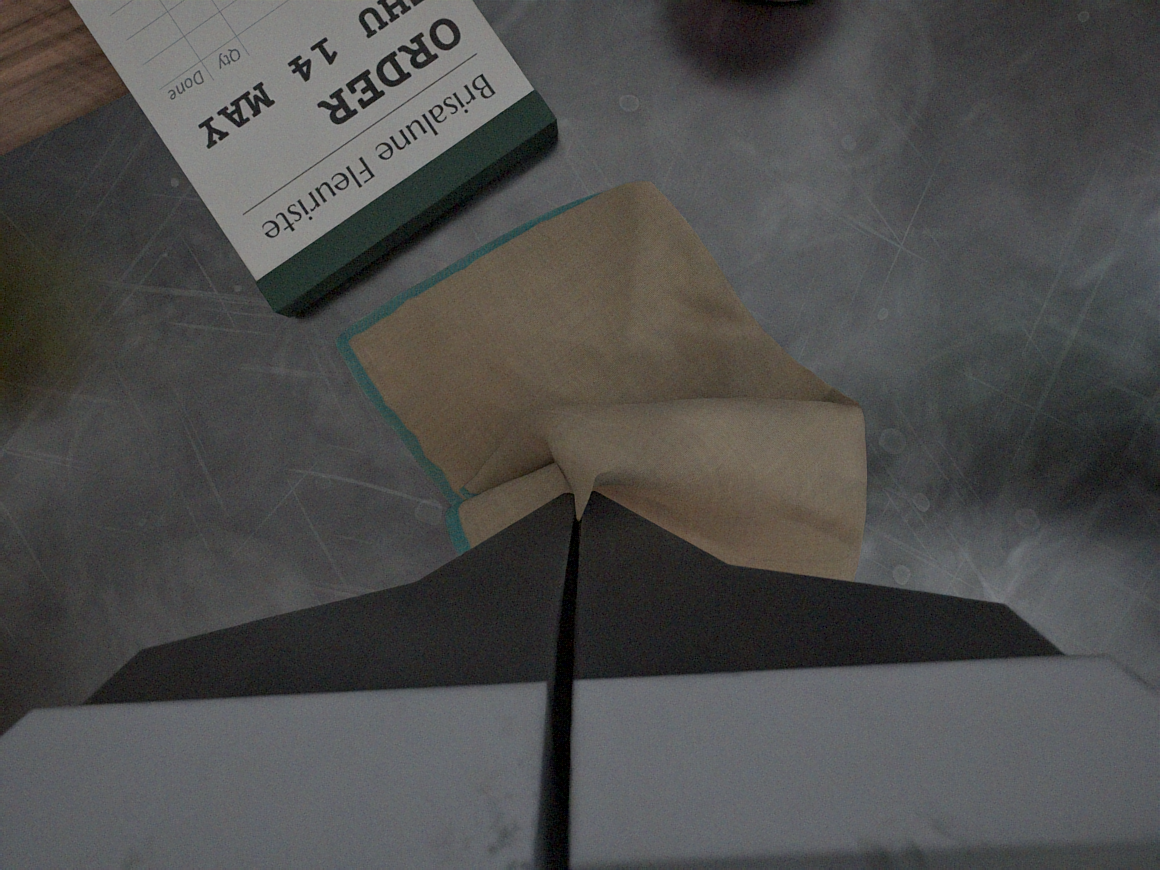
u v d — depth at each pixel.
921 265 0.158
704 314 0.138
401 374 0.156
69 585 0.162
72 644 0.162
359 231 0.153
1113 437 0.156
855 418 0.133
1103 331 0.156
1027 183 0.158
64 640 0.162
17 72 0.165
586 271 0.139
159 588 0.161
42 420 0.163
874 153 0.159
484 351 0.146
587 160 0.161
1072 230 0.157
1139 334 0.156
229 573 0.161
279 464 0.161
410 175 0.153
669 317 0.136
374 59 0.154
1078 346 0.156
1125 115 0.157
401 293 0.159
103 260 0.164
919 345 0.157
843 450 0.124
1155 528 0.155
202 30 0.156
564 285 0.141
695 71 0.160
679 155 0.160
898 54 0.159
